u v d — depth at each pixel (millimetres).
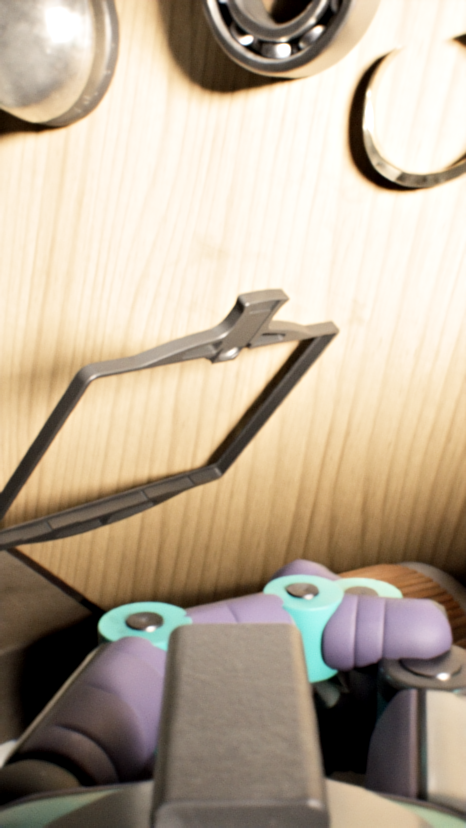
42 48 514
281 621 180
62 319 598
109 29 527
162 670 164
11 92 530
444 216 442
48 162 584
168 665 109
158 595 586
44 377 616
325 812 88
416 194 449
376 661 181
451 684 173
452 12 426
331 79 465
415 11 436
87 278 580
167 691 104
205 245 525
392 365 470
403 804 125
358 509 494
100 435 594
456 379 451
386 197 458
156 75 526
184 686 104
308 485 509
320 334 470
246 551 541
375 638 180
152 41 524
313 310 491
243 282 514
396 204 455
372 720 186
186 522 564
